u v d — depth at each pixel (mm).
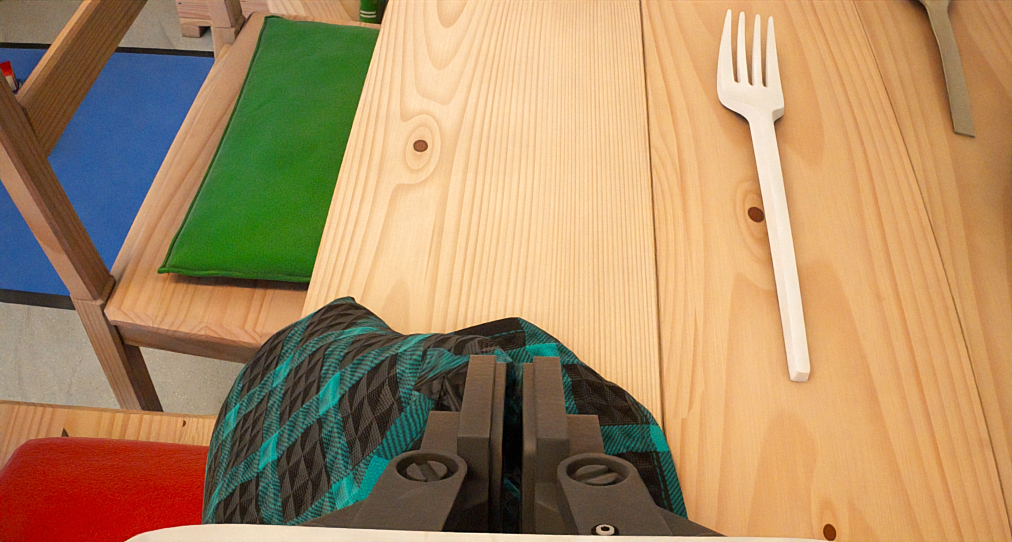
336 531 97
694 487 300
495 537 97
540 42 447
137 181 1320
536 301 344
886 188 408
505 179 383
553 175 388
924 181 415
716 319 347
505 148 395
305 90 768
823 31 487
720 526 292
